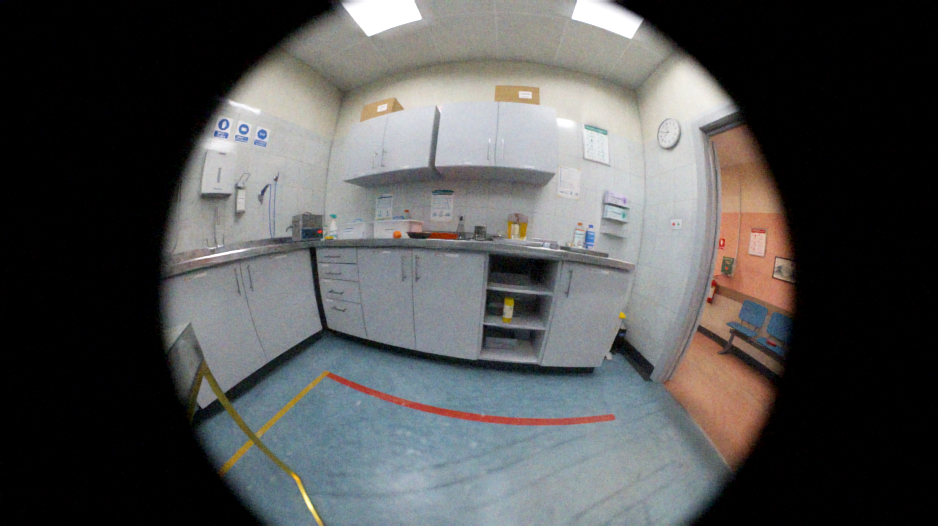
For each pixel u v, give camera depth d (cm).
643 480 36.4
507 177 131.7
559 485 47.3
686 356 122.4
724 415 41.0
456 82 113.2
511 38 68.7
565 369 122.6
